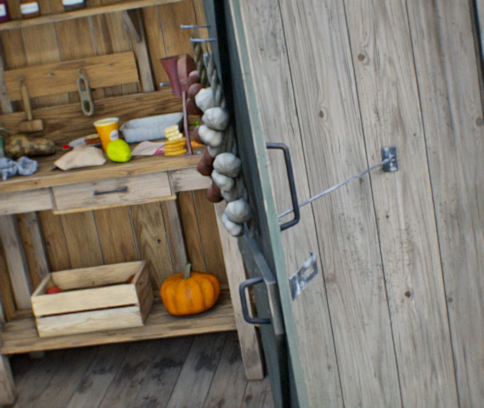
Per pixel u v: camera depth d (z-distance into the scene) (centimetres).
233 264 430.9
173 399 438.2
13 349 451.8
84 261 499.9
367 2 260.7
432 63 262.9
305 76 266.9
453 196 271.0
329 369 286.5
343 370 286.2
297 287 219.1
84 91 465.9
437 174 270.0
